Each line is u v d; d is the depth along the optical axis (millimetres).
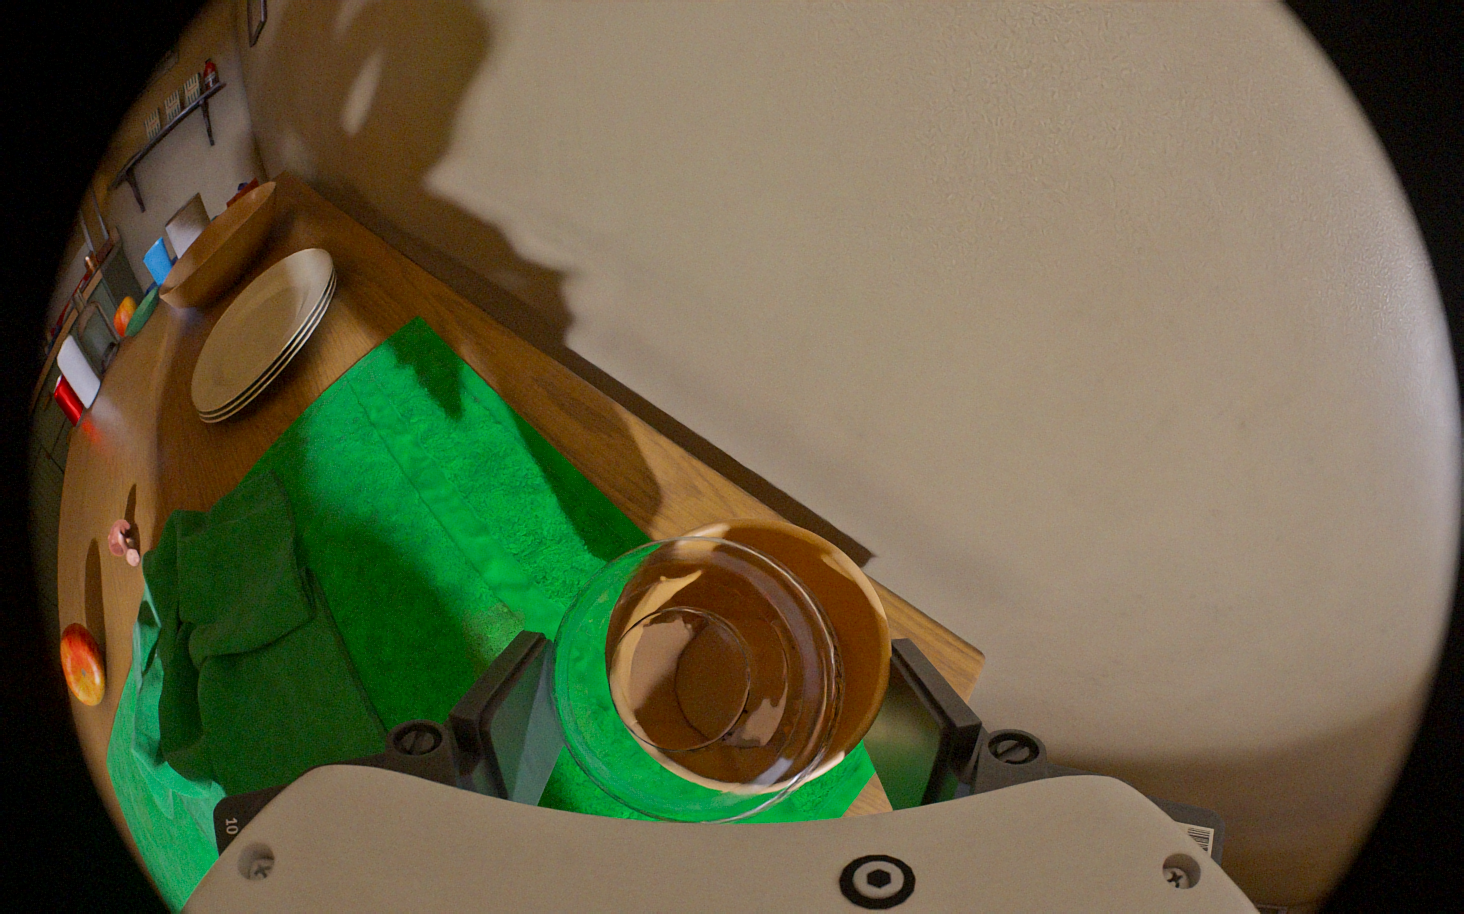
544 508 223
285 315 248
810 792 175
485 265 334
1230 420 98
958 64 87
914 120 110
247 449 205
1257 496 101
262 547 173
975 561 242
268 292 254
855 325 186
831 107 121
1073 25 56
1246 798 177
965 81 90
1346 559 66
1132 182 80
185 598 124
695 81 135
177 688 91
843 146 130
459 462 227
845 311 184
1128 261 98
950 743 67
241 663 137
